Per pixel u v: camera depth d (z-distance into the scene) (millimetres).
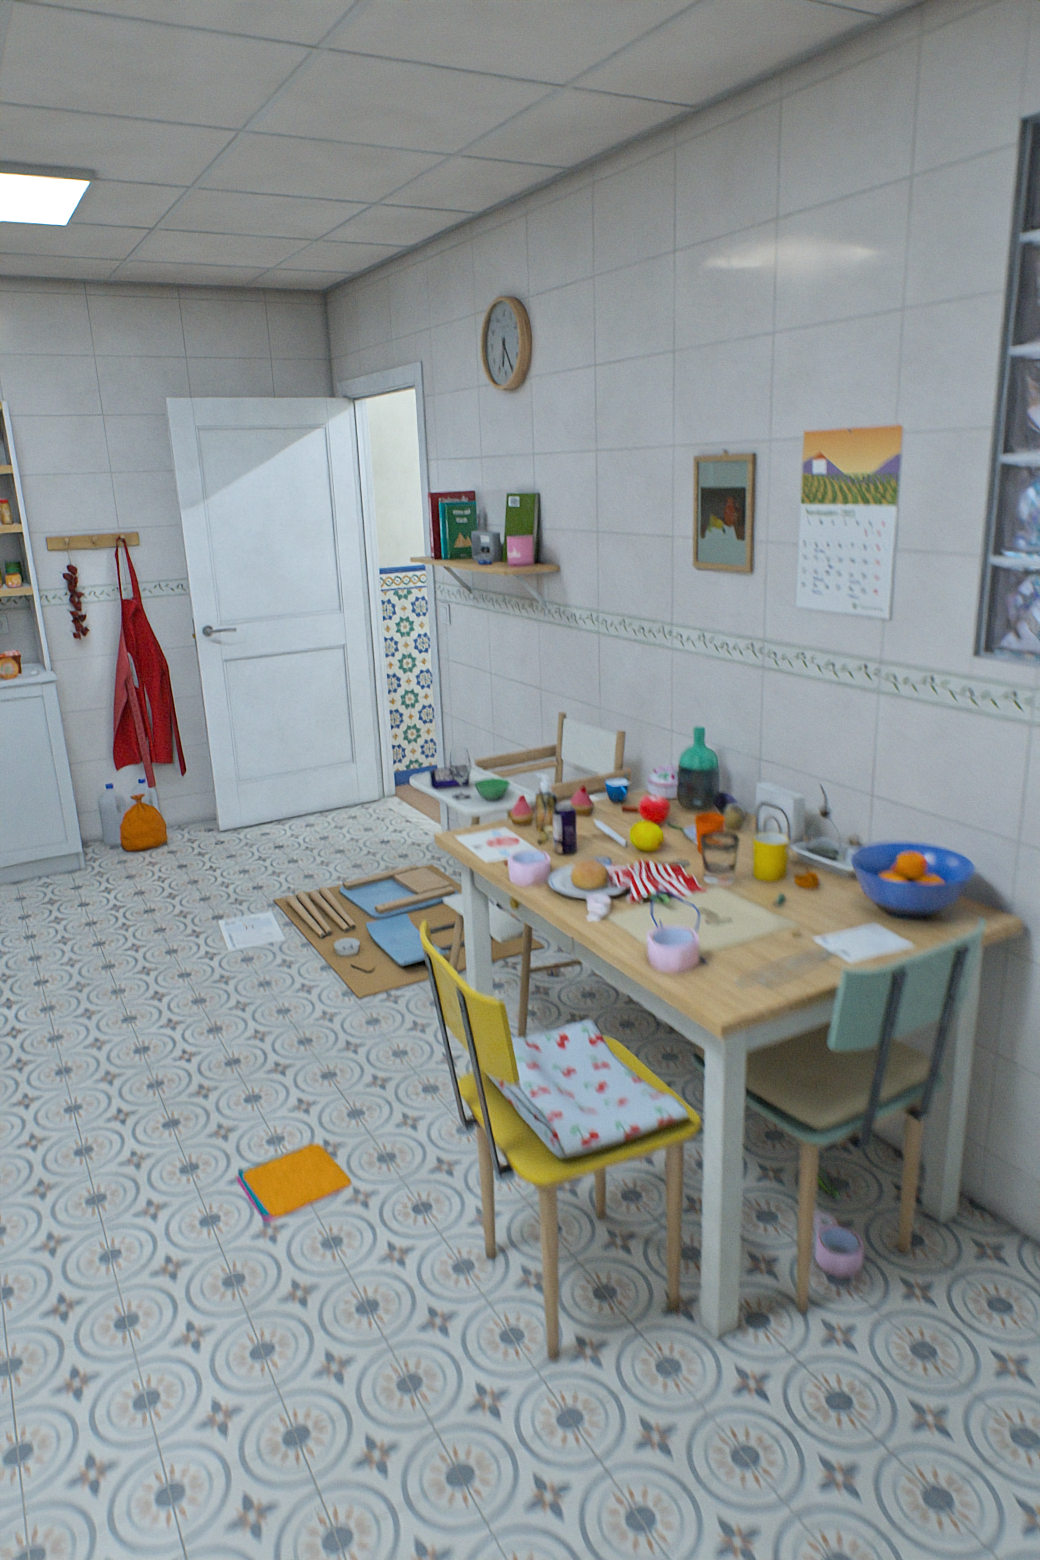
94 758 5085
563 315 3340
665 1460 1852
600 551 3381
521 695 4021
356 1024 3357
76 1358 2114
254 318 4969
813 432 2500
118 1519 1783
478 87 2448
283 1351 2112
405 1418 1953
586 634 3540
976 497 2146
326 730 5401
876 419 2334
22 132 2647
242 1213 2513
